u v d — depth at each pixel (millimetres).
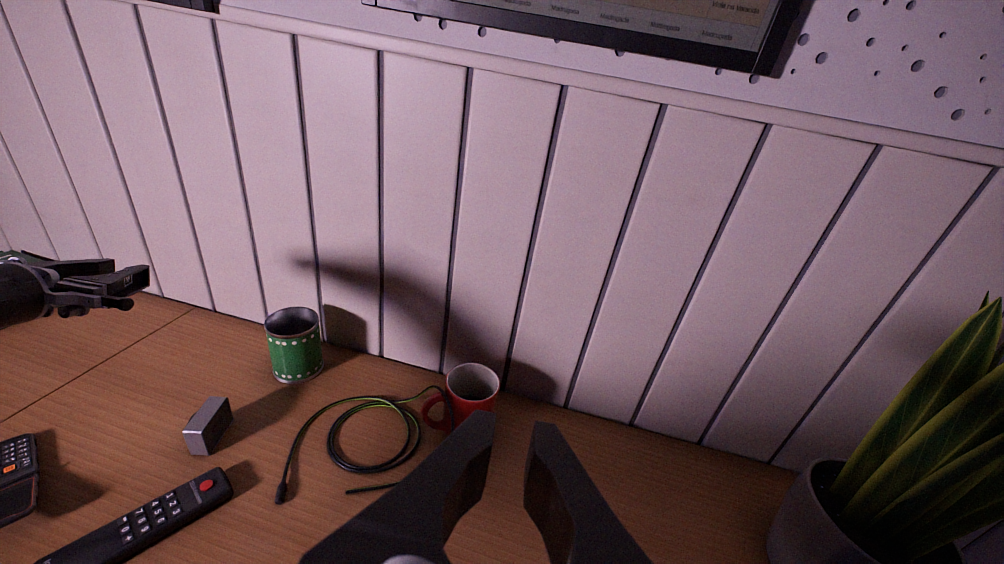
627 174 494
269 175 600
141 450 511
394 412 623
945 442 357
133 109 596
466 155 524
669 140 466
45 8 550
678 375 616
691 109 448
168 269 741
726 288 535
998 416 326
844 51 398
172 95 572
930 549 395
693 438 669
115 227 718
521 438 619
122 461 496
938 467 367
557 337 630
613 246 541
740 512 569
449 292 639
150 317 718
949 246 457
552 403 698
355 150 553
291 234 644
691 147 465
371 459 550
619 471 595
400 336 699
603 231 534
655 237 523
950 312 490
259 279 711
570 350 637
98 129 626
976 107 397
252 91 544
